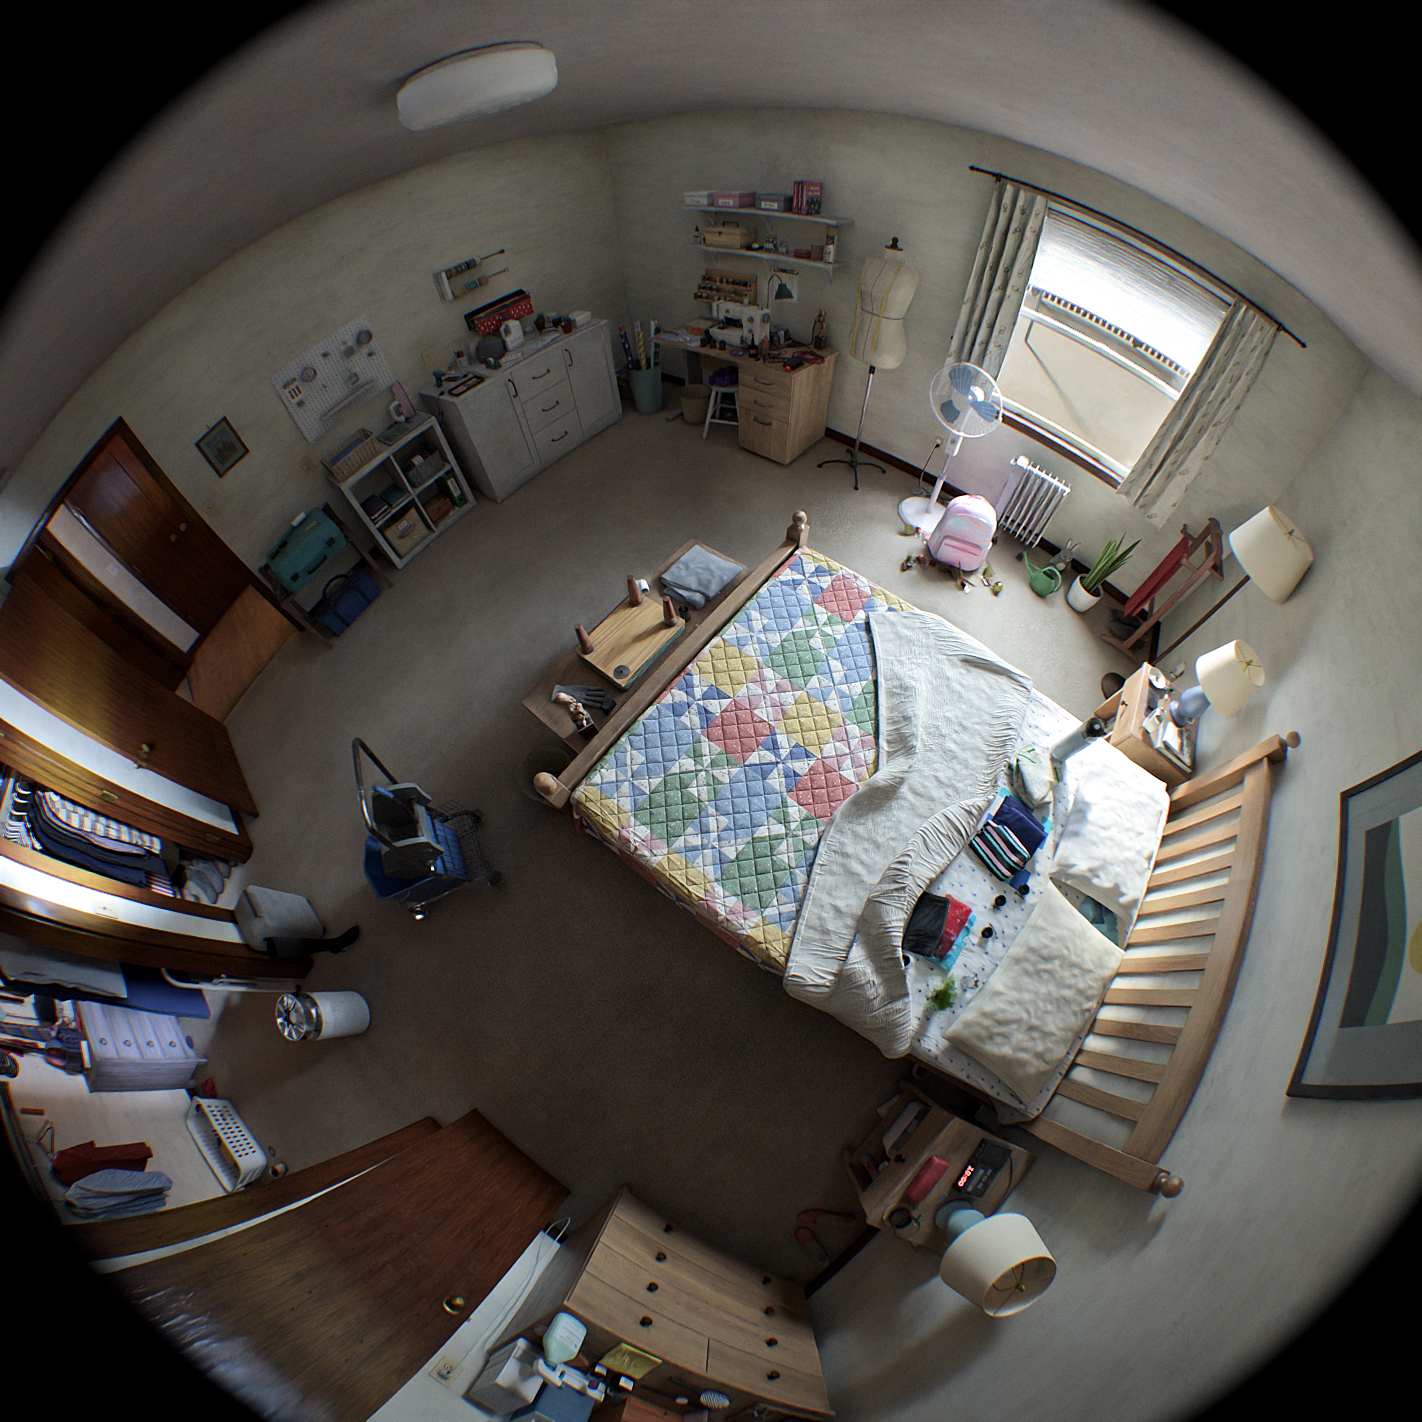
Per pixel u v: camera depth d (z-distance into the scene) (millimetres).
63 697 763
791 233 2030
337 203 996
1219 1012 712
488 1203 1065
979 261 1551
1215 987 779
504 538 2890
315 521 2059
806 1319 880
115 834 1064
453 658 2499
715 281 2608
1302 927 610
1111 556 2175
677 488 3035
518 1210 1118
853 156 1387
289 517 2129
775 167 1637
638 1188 1421
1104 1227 535
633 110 1163
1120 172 614
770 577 1916
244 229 510
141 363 700
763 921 1370
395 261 1577
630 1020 1755
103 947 602
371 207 1173
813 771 1567
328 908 1892
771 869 1437
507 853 2050
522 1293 802
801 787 1545
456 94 241
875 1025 1200
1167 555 1957
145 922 868
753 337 2418
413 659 2507
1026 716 1648
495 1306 692
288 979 1704
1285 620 1155
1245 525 1197
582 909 1952
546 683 1888
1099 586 2491
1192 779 1406
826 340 2567
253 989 1380
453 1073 1606
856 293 2202
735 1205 1388
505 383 2427
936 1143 1039
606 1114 1573
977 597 2636
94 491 1146
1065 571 2758
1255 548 1142
